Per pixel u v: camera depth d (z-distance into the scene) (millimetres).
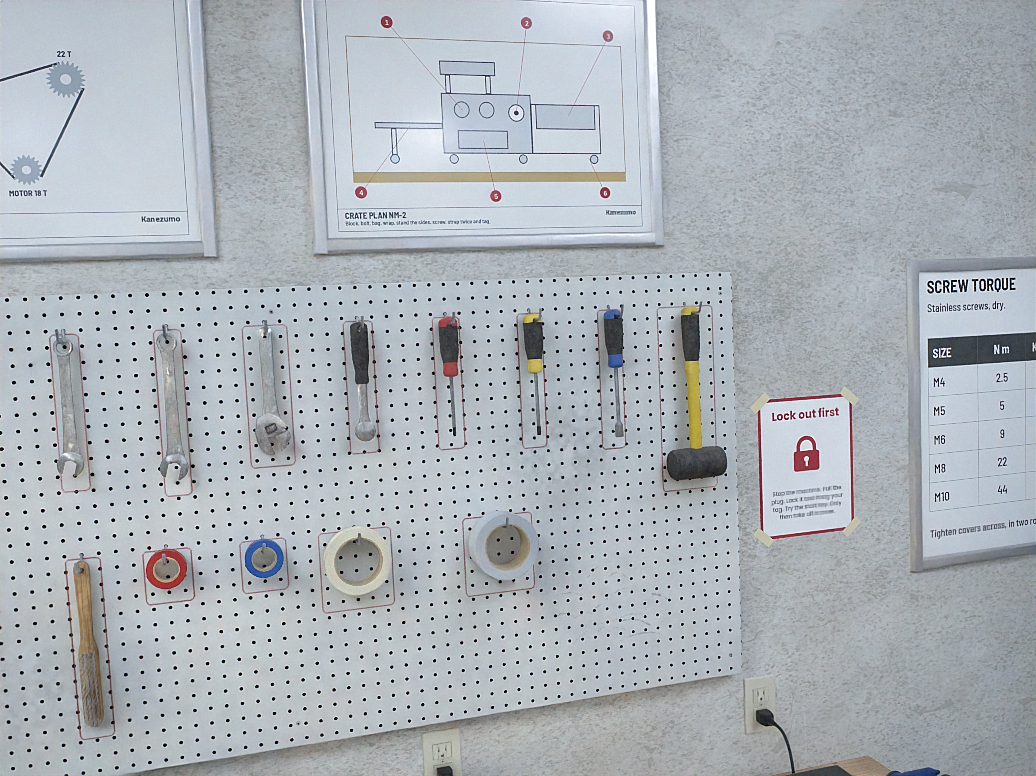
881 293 1991
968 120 2027
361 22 1653
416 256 1709
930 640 2080
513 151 1744
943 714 2102
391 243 1684
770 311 1919
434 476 1717
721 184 1871
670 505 1854
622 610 1838
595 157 1789
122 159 1558
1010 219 2074
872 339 1991
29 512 1531
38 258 1526
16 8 1500
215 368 1599
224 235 1614
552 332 1764
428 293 1694
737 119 1873
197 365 1591
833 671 2013
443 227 1715
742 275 1896
